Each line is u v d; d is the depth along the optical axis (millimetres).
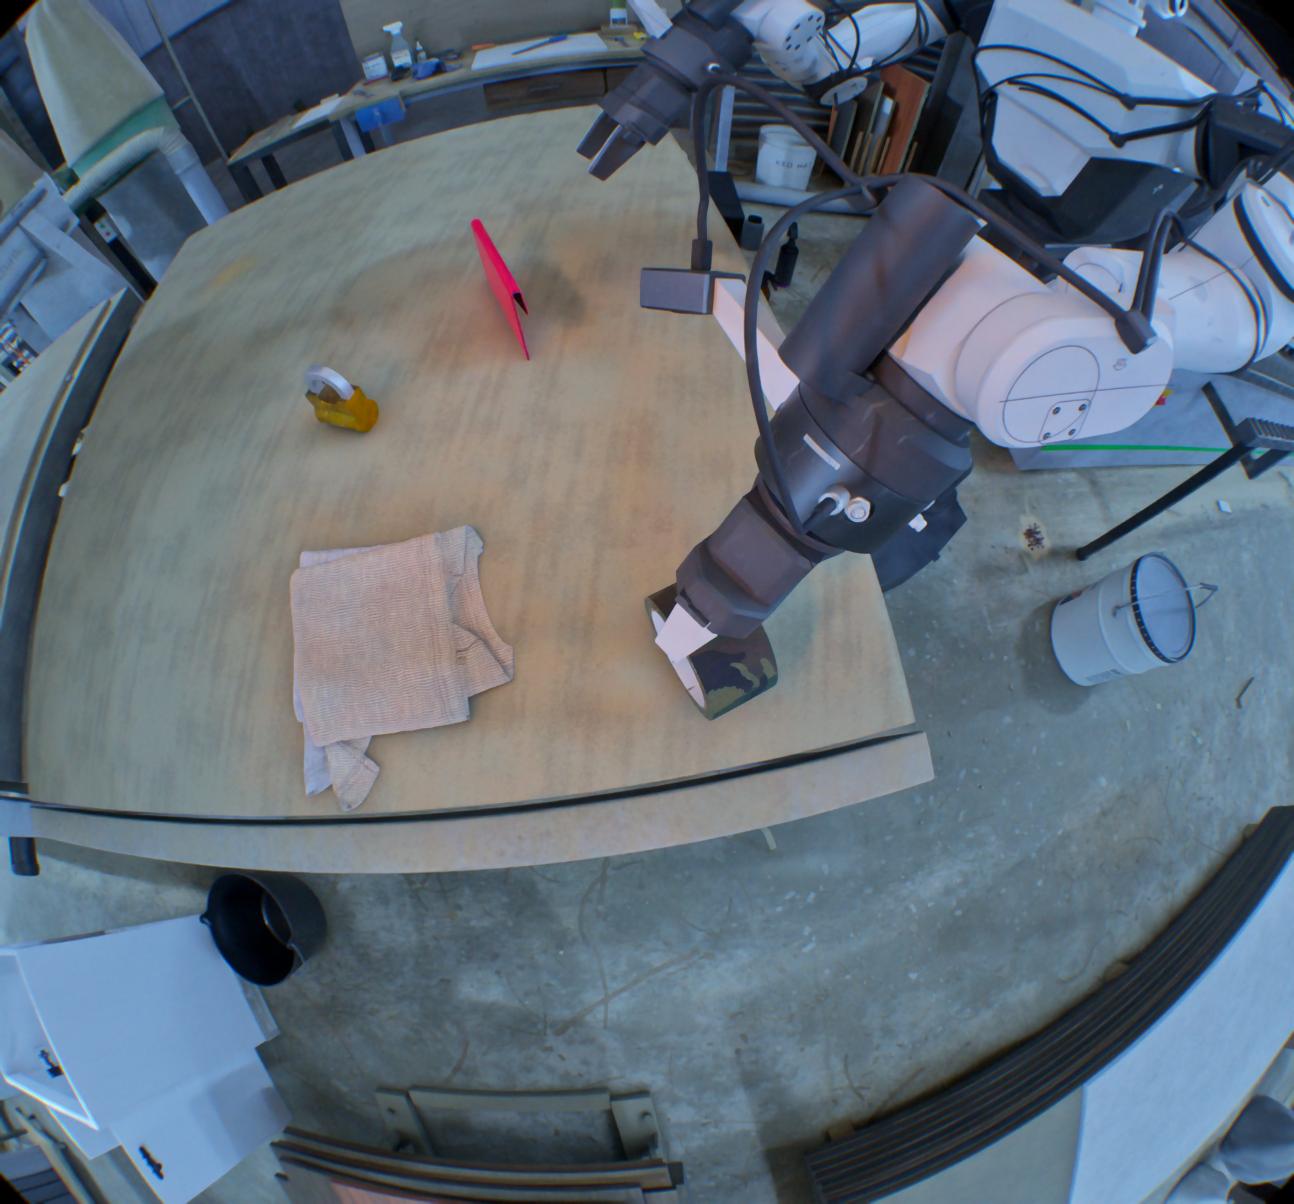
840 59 377
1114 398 141
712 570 274
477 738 427
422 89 1120
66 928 961
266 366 569
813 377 185
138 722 419
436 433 519
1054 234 406
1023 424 155
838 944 1126
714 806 428
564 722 432
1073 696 1308
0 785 511
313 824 420
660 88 316
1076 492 1531
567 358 547
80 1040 343
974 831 1203
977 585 1418
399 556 442
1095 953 1038
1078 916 1090
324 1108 902
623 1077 1012
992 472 1541
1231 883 866
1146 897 1075
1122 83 147
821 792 430
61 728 409
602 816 425
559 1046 1042
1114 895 1096
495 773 418
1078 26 135
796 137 1824
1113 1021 741
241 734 422
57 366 662
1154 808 1174
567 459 506
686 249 613
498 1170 581
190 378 577
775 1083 996
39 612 460
